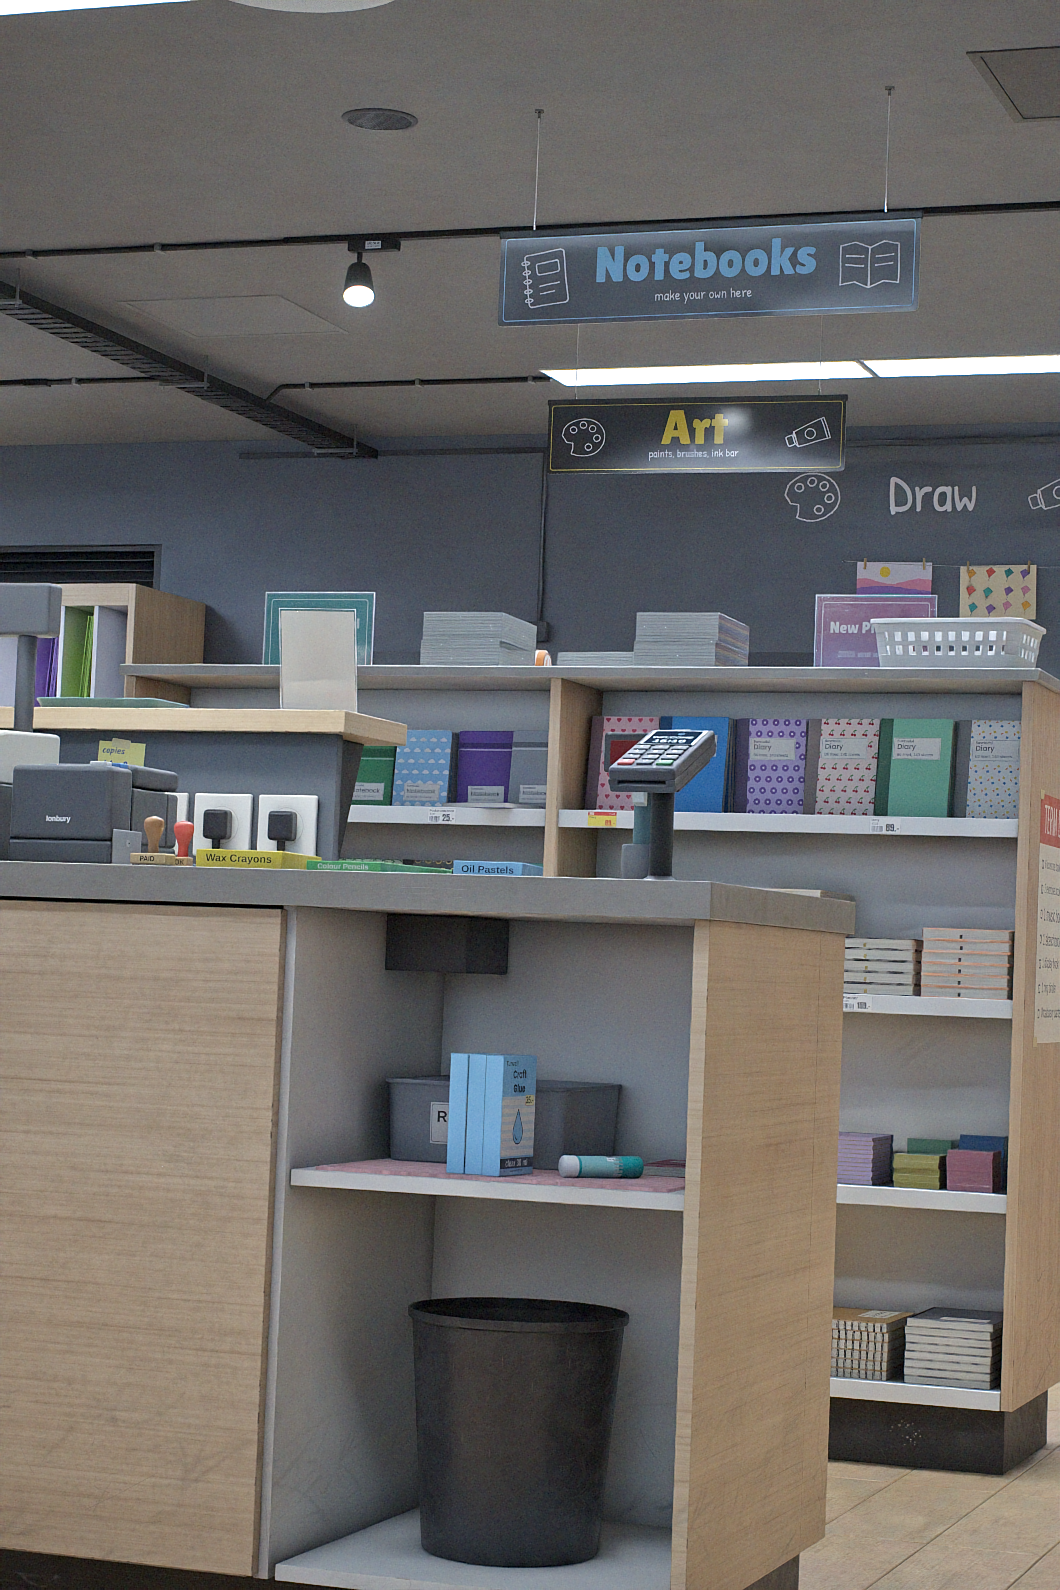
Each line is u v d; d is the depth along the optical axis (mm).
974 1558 4338
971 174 8389
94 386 12039
